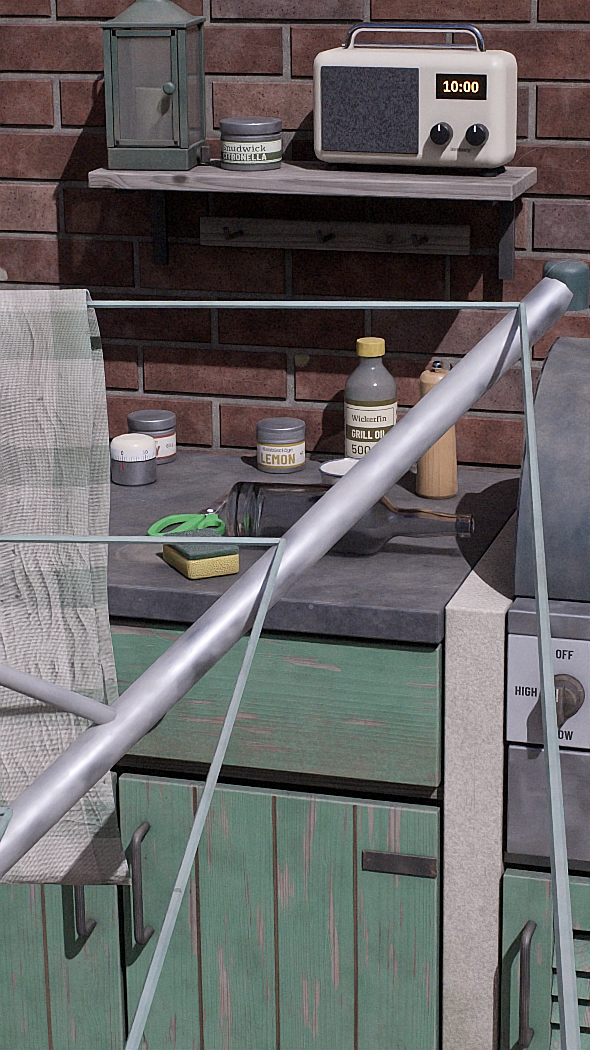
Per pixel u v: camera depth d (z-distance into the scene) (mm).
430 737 2605
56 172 3198
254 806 2697
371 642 2595
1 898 2838
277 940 2739
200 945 2772
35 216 3226
